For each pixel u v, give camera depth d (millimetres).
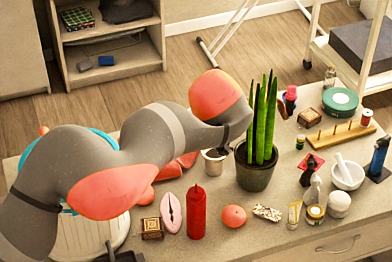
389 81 3361
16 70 3402
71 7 3602
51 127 3405
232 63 3833
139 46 3814
